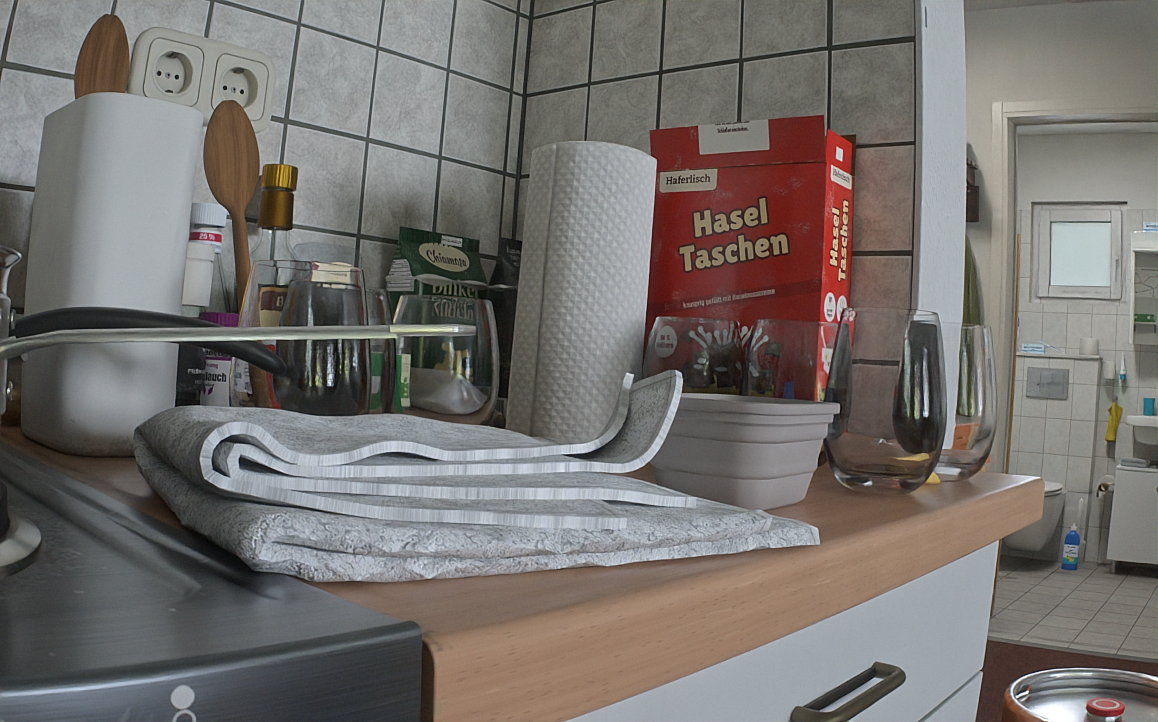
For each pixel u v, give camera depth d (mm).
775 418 465
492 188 1090
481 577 305
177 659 179
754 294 830
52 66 676
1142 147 4776
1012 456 5113
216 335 259
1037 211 5244
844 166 833
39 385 502
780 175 819
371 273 963
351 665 211
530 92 1116
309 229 901
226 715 184
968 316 3390
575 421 784
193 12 778
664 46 994
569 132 1074
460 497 340
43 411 496
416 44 989
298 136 883
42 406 498
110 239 485
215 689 182
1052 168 5129
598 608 283
